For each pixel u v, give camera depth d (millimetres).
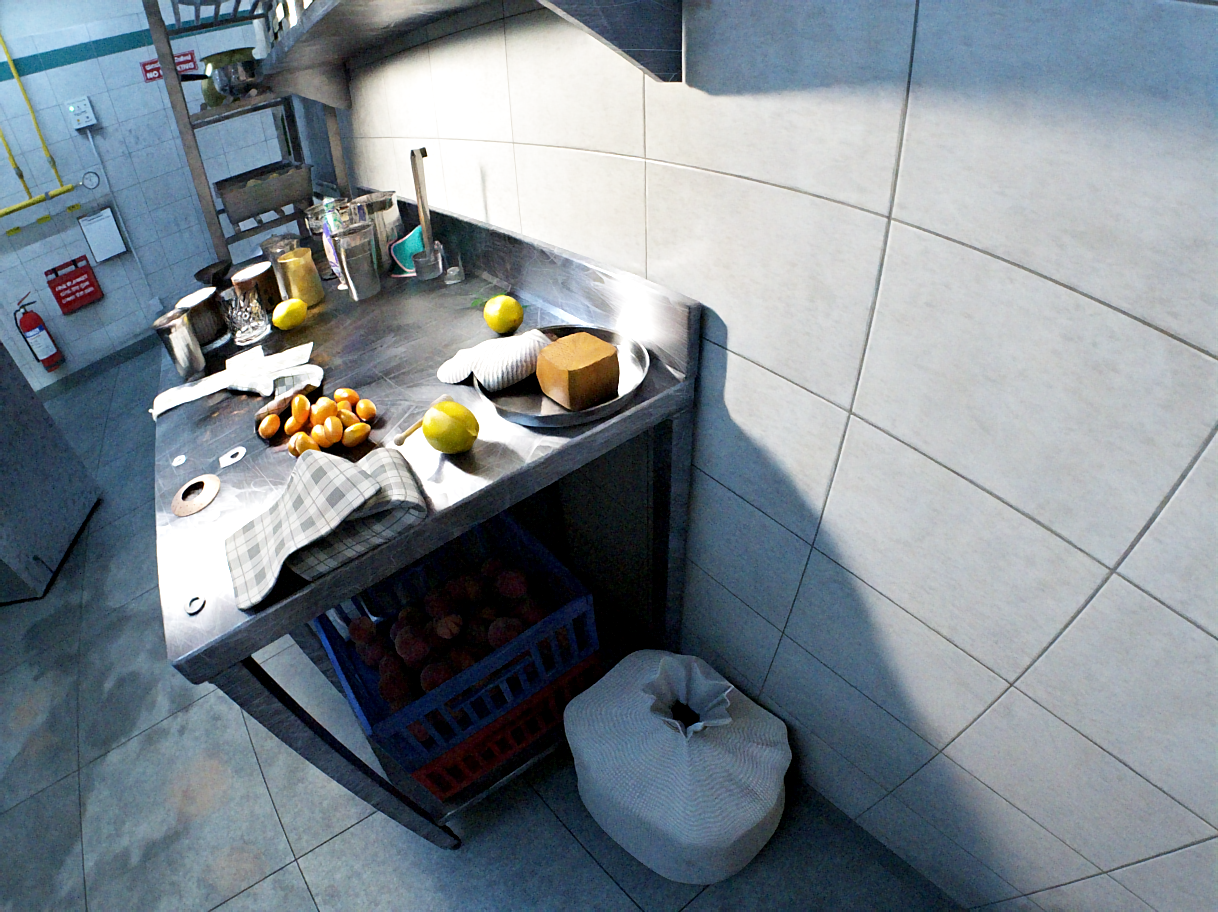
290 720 469
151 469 1860
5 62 1525
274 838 871
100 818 813
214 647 373
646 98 521
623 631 1151
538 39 589
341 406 602
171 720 1046
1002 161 300
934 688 576
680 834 635
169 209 2557
